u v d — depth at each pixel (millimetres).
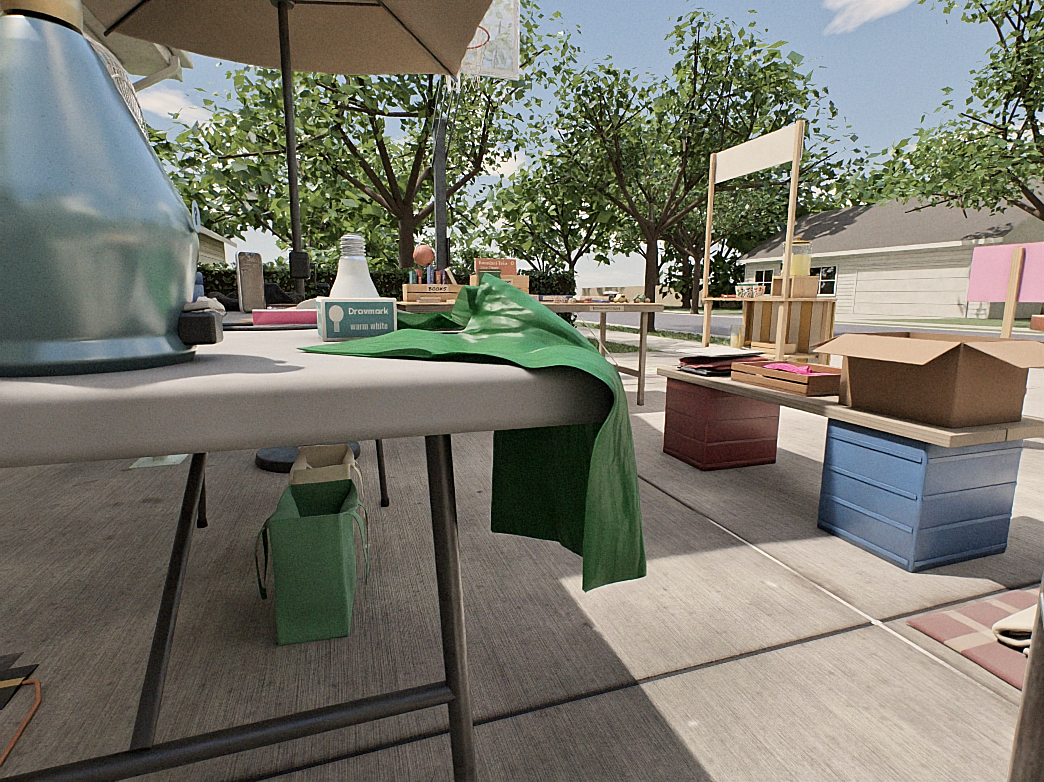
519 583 1470
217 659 1158
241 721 990
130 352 326
